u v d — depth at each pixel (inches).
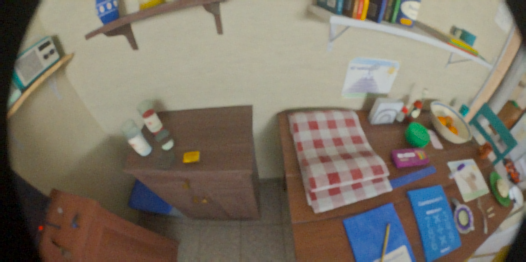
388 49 23.24
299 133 26.68
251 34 21.34
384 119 29.40
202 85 26.57
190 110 29.28
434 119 26.74
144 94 26.20
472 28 17.32
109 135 32.83
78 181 21.82
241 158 22.52
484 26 16.03
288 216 45.86
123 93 25.22
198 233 41.41
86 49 17.32
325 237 17.19
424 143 24.12
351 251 15.76
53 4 9.29
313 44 22.92
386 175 20.87
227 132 25.67
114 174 33.67
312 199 20.08
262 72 25.91
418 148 24.18
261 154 41.98
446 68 24.98
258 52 23.42
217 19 18.27
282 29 21.11
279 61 24.72
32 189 8.82
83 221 13.10
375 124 29.74
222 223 44.00
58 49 14.95
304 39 22.32
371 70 26.26
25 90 8.94
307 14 19.65
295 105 31.32
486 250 20.14
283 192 51.06
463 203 17.08
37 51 9.49
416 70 26.03
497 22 13.89
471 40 15.44
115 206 31.73
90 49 17.60
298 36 21.96
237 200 30.51
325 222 18.44
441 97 31.35
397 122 30.25
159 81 24.85
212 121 27.30
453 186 19.54
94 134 28.05
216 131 25.80
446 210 16.73
